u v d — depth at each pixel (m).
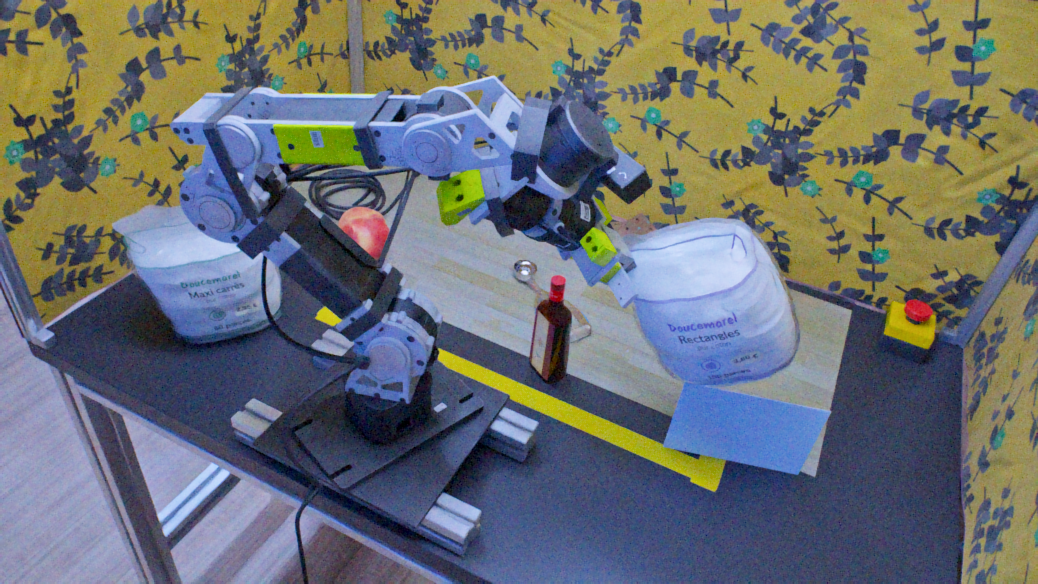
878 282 1.267
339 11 1.408
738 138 1.240
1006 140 1.064
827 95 1.138
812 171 1.211
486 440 0.968
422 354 0.815
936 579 0.893
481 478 0.937
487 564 0.847
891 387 1.145
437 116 0.641
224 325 1.042
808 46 1.112
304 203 0.787
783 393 1.108
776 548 0.903
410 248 1.286
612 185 0.708
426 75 1.450
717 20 1.153
